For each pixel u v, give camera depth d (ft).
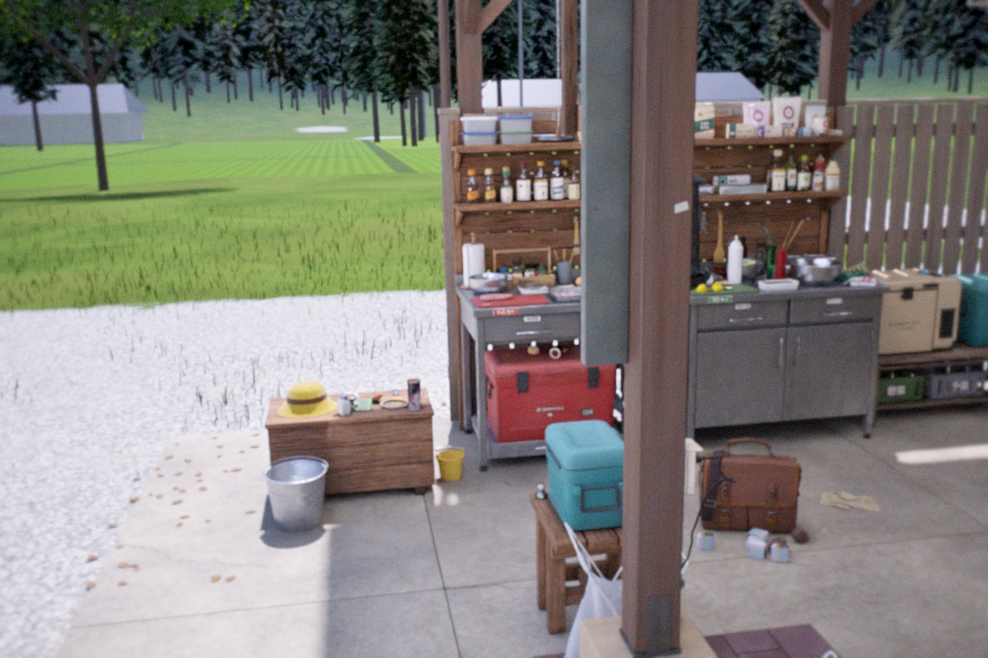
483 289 15.201
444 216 16.198
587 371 15.020
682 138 6.520
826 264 15.905
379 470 13.925
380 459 13.888
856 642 9.993
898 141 17.320
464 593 11.203
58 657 10.049
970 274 17.560
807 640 10.052
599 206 6.803
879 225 17.652
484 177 16.005
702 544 12.152
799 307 15.294
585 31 6.499
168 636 10.411
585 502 9.783
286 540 12.720
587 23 6.482
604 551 10.034
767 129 16.056
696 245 7.498
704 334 15.116
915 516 13.024
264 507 13.820
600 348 7.062
